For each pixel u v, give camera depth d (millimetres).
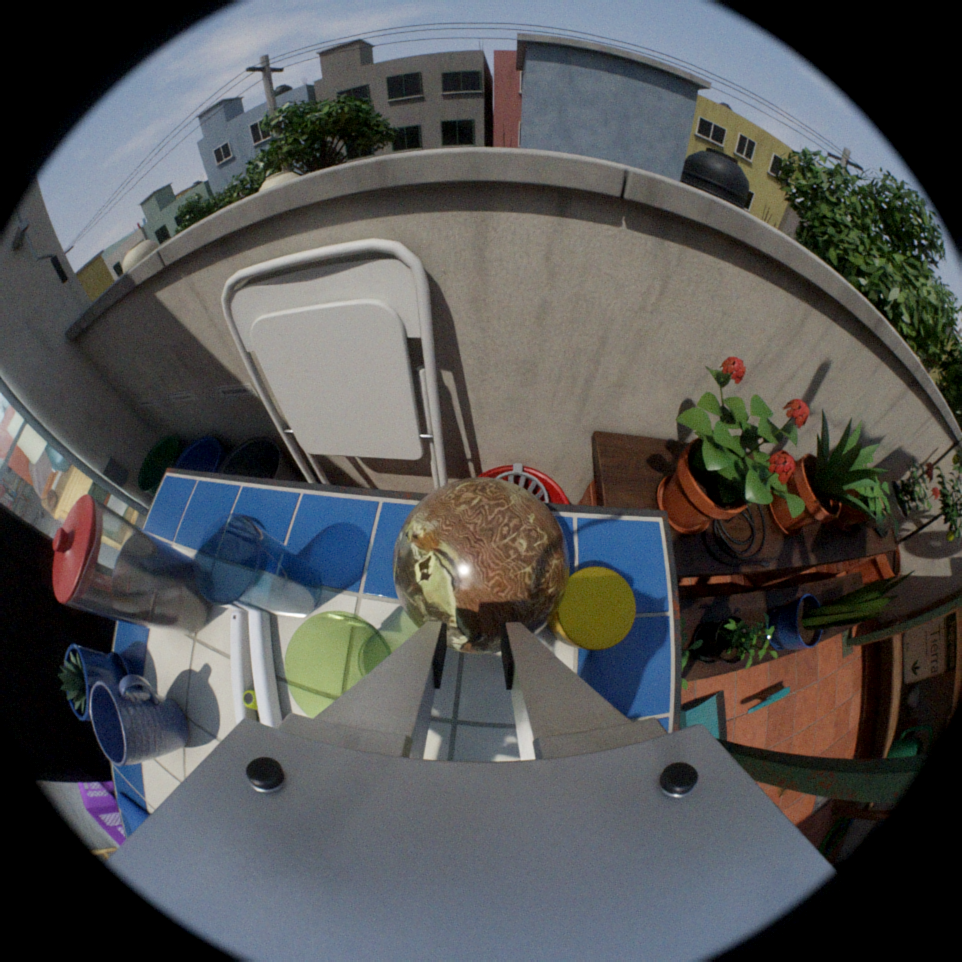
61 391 381
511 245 374
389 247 362
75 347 399
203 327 489
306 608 261
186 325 474
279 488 330
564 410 678
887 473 567
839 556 495
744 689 695
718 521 582
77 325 332
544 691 76
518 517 173
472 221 345
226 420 809
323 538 298
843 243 617
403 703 69
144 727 114
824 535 536
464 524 168
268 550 289
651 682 219
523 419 721
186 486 332
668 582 268
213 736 178
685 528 577
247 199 262
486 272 418
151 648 214
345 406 613
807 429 552
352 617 258
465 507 175
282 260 366
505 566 158
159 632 227
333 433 681
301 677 226
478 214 335
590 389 611
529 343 532
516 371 595
